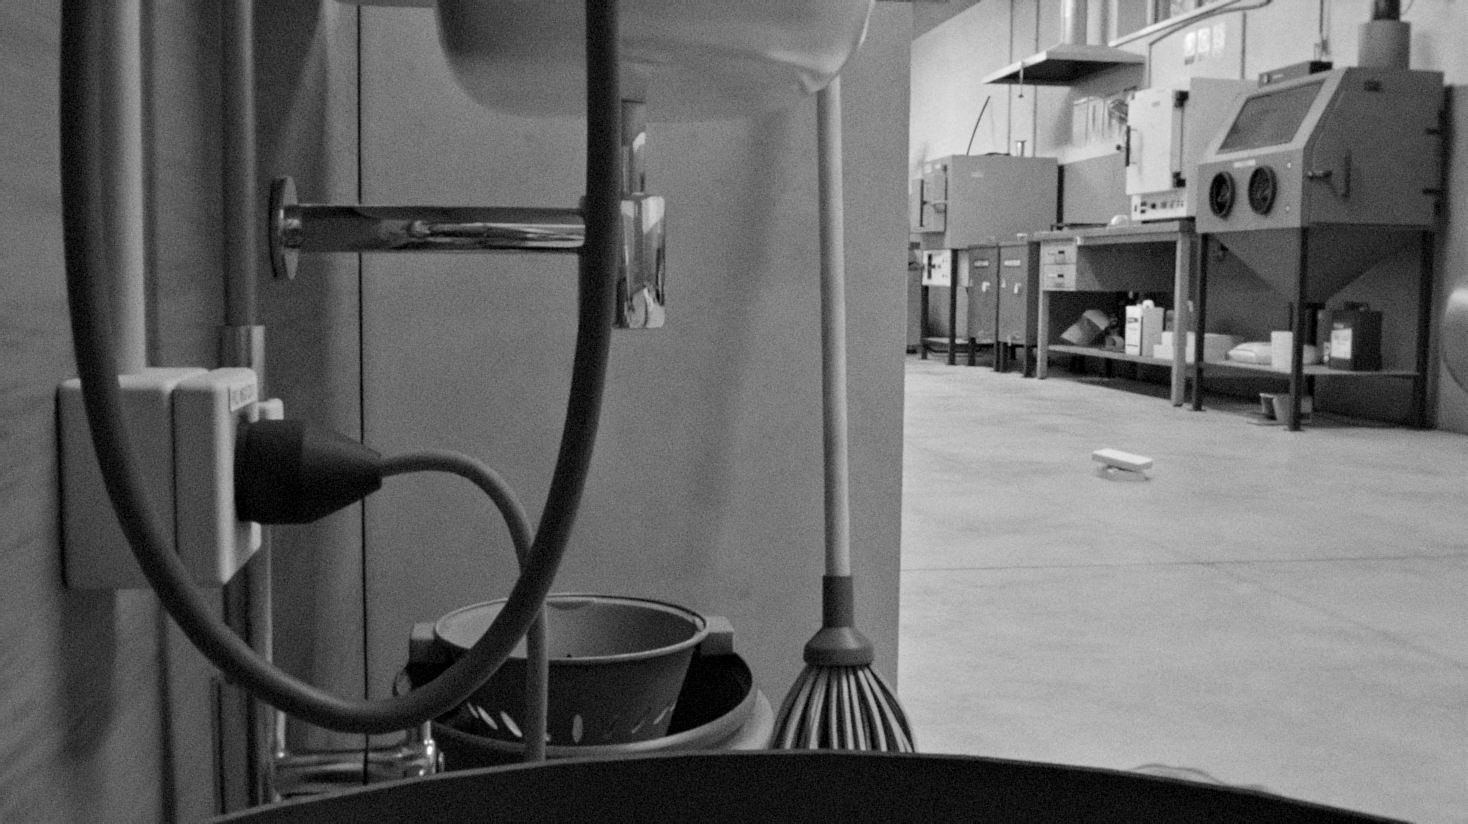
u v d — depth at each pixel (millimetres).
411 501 1458
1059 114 9738
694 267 1479
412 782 276
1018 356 10566
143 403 482
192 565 489
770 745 1384
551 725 1094
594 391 424
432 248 941
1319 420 6066
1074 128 9468
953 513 3547
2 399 427
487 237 940
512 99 953
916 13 1554
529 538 539
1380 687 2036
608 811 291
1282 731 1835
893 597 1543
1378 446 5107
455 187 1436
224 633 391
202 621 388
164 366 630
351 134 1361
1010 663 2159
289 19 980
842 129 1489
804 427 1512
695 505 1502
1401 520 3496
